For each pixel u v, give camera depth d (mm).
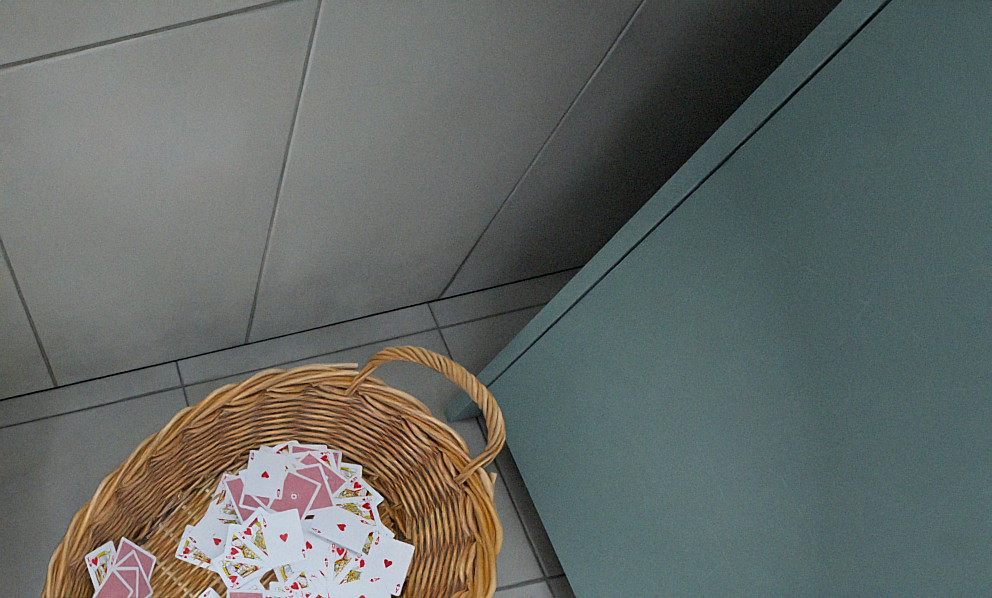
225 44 405
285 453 683
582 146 570
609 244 456
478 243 678
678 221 401
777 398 366
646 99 533
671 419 437
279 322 741
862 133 302
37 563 709
